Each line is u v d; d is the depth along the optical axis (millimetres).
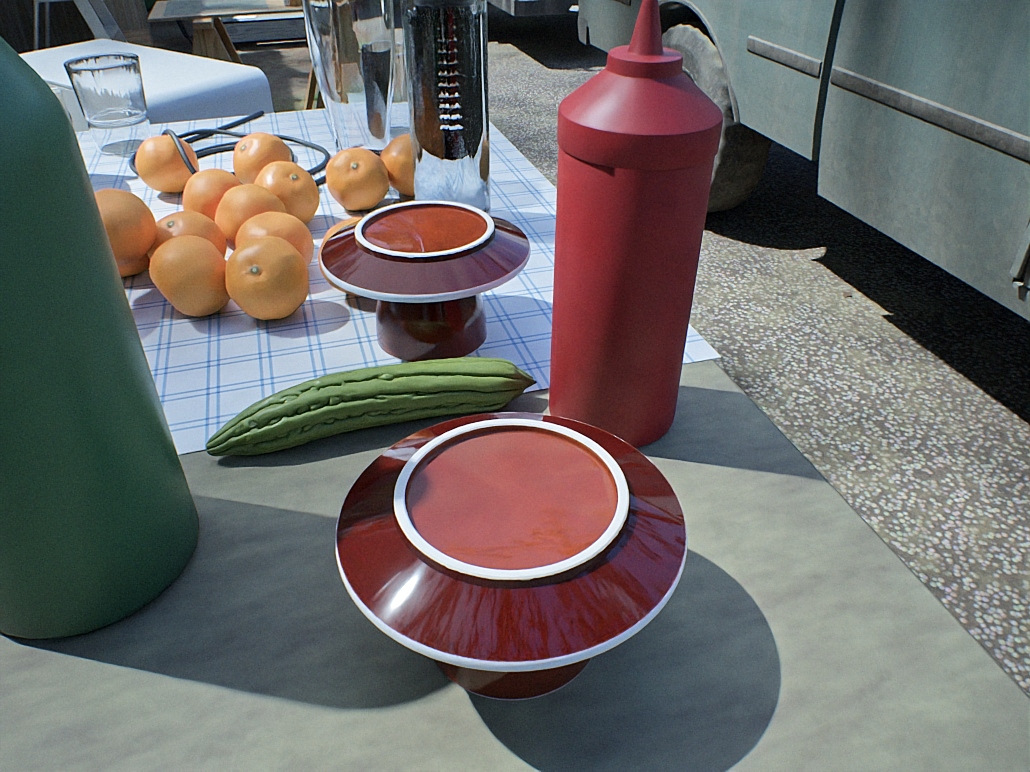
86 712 311
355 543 292
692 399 493
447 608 264
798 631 346
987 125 1779
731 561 381
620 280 385
